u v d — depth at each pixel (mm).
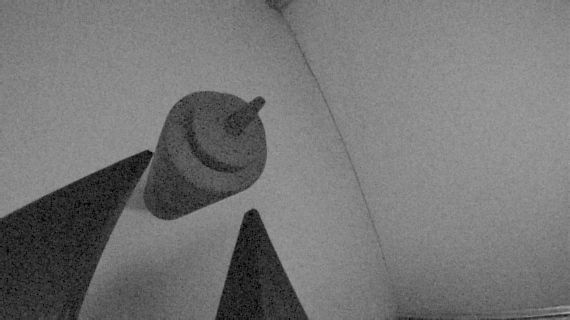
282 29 493
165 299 162
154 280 161
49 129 123
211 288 198
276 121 358
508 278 282
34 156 110
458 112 319
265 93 361
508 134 261
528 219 251
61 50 136
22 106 104
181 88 245
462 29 268
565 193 196
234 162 79
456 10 262
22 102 104
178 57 252
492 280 308
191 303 177
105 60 175
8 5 84
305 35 503
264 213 283
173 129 75
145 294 150
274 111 363
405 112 392
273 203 299
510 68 230
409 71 363
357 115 469
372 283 424
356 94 457
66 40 140
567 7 126
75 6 148
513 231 274
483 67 264
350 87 463
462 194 343
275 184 313
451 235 370
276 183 315
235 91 312
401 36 351
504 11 204
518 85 228
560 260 202
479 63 267
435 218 391
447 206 369
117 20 191
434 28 302
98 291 122
